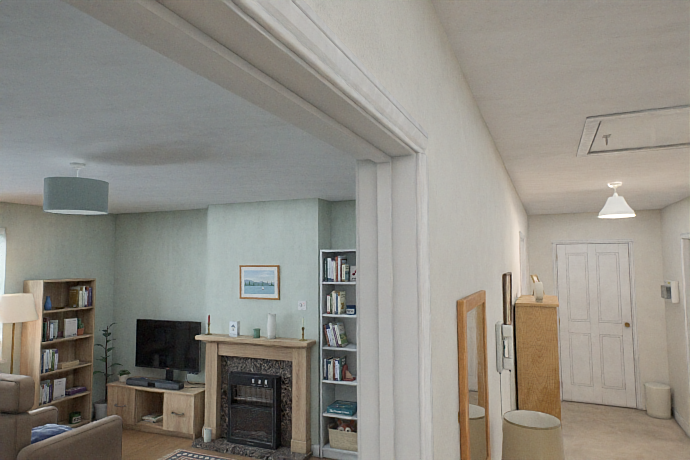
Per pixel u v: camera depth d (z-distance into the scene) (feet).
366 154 2.915
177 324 17.421
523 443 6.018
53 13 3.907
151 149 8.512
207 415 15.786
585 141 7.956
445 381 3.801
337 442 14.340
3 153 8.837
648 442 15.728
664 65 5.021
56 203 9.139
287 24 1.539
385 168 3.150
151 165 9.910
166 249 18.542
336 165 9.979
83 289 17.221
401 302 3.099
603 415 18.366
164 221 18.656
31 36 4.302
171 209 18.137
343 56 1.915
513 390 10.332
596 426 17.157
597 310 19.886
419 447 3.007
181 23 1.357
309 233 15.064
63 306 17.362
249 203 16.001
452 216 4.312
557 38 4.367
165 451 15.056
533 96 5.884
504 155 9.151
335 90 1.950
